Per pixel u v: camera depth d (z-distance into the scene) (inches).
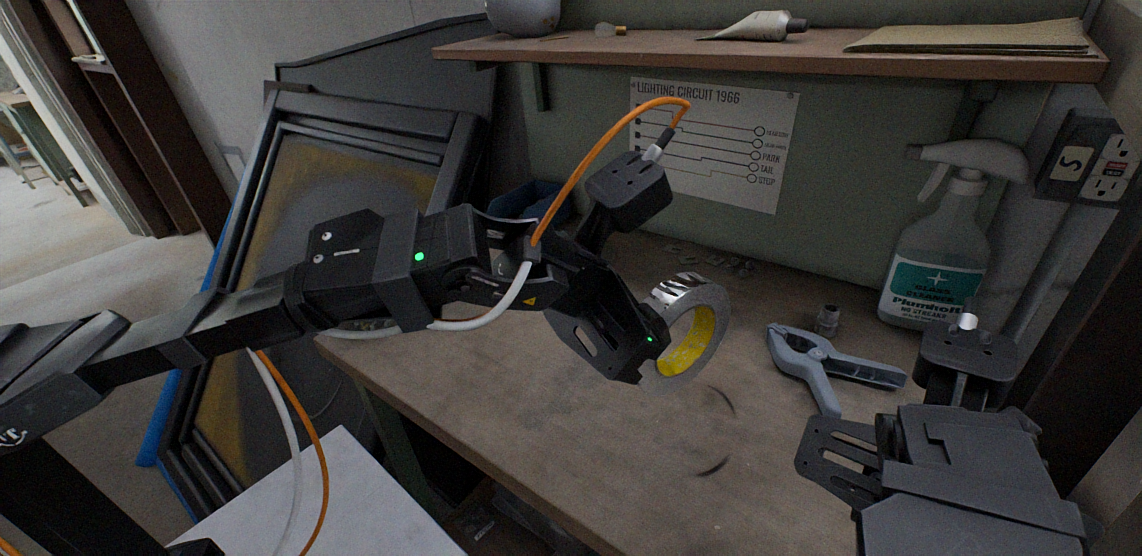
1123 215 19.55
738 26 23.93
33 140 162.60
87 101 115.49
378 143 49.29
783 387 24.75
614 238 39.82
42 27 106.77
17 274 121.95
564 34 33.27
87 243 135.12
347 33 55.72
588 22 34.40
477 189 46.22
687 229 37.77
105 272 118.91
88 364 11.04
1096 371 23.75
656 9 31.03
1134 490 13.56
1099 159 21.61
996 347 11.77
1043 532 6.58
